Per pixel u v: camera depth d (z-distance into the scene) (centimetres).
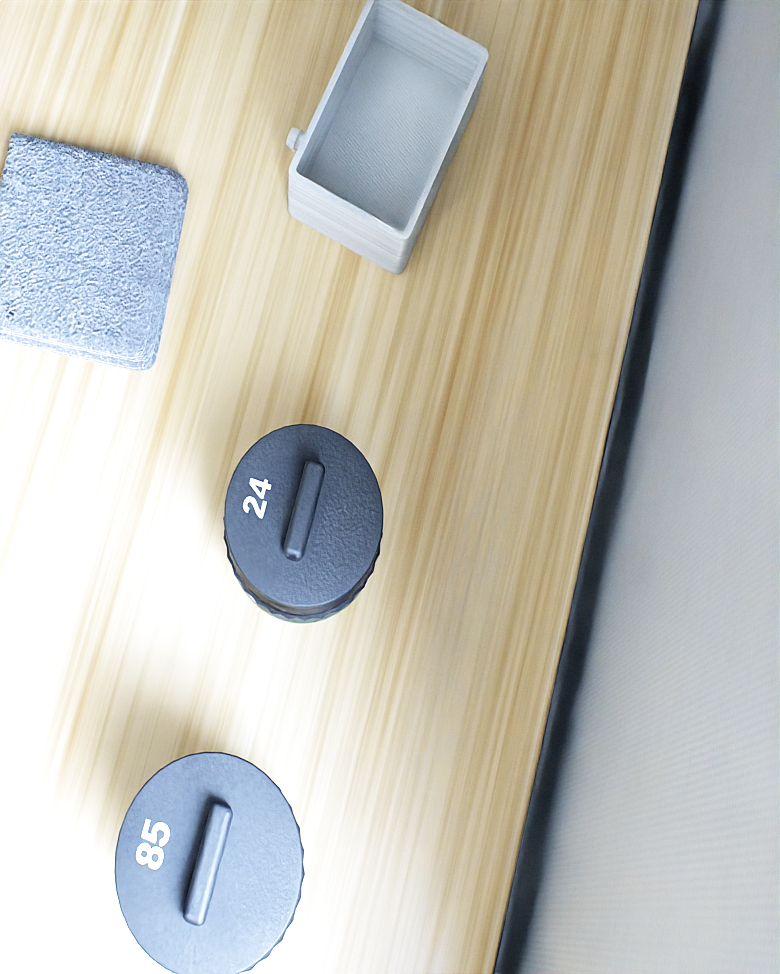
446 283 69.4
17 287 67.2
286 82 71.4
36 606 65.0
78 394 67.4
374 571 66.1
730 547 45.8
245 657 64.9
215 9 72.2
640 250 70.2
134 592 65.4
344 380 68.1
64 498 66.2
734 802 38.6
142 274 67.7
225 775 54.3
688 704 46.2
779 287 47.8
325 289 69.1
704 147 69.7
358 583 59.5
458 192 70.5
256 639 65.1
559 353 68.9
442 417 67.9
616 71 72.4
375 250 68.1
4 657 64.5
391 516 66.7
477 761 64.3
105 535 65.9
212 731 64.1
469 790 64.0
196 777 54.2
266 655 65.0
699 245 64.5
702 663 45.7
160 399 67.5
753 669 39.9
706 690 44.4
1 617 64.8
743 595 42.8
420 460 67.4
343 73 68.3
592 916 52.4
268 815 54.0
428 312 69.0
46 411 67.1
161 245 68.1
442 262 69.6
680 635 49.6
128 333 66.9
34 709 64.0
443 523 66.7
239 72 71.4
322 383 68.0
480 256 69.8
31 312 67.0
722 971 36.1
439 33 68.5
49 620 64.9
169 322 68.3
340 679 64.9
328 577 59.2
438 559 66.3
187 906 52.2
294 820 54.1
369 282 69.2
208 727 64.2
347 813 63.6
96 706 64.1
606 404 68.4
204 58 71.5
